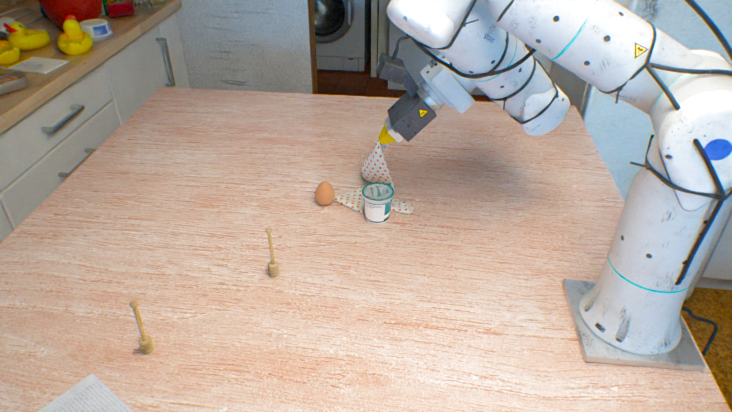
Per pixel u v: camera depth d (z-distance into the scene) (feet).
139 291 3.273
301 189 4.186
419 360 2.862
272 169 4.424
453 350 2.917
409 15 2.436
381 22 12.294
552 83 3.362
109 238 3.686
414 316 3.116
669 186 2.346
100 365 2.827
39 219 3.858
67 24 5.666
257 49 7.777
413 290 3.289
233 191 4.159
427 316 3.117
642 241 2.580
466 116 5.234
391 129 3.653
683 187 2.313
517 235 3.731
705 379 2.771
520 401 2.662
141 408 2.622
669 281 2.617
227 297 3.234
